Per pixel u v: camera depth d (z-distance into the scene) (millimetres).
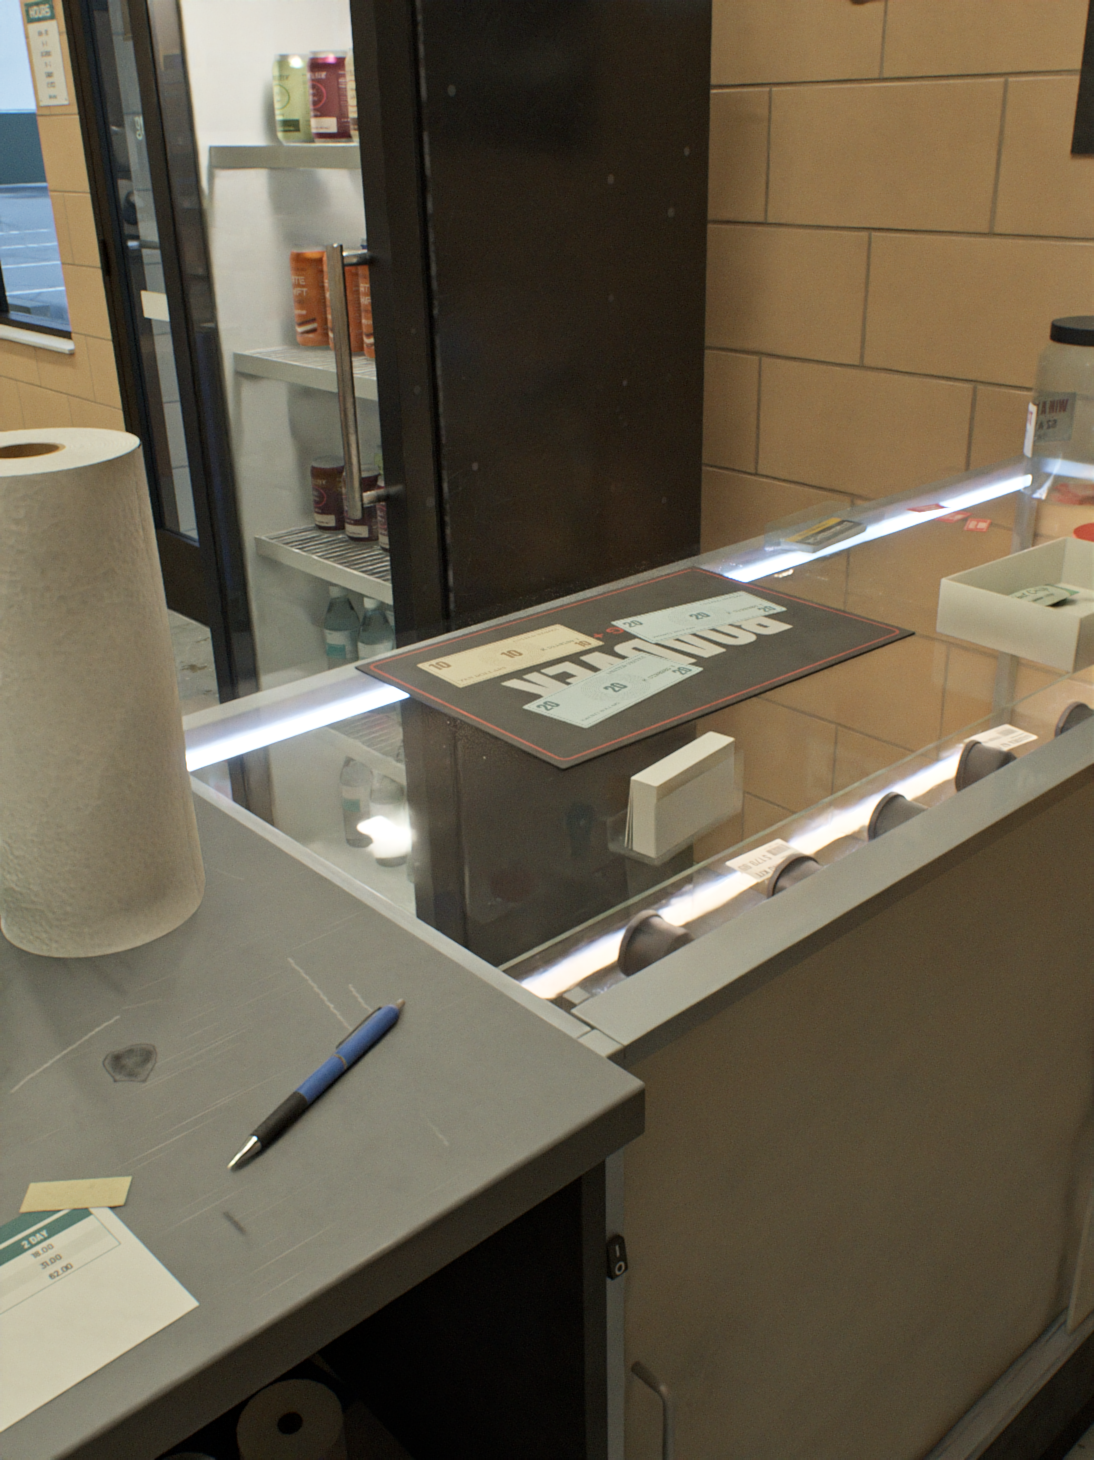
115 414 4175
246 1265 573
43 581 701
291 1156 633
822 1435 1115
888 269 2058
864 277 2092
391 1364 976
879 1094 1005
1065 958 1167
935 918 983
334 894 847
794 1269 994
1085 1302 1416
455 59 1657
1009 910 1064
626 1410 891
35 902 776
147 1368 526
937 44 1899
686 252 2012
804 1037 906
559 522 1997
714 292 2317
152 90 1975
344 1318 575
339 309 1691
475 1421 898
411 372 1746
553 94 1769
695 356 2088
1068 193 1824
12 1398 515
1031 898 1085
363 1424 1021
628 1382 882
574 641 1235
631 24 1822
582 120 1813
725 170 2227
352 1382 1044
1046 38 1787
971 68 1873
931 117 1937
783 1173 941
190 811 824
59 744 737
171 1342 537
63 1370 526
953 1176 1141
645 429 2061
